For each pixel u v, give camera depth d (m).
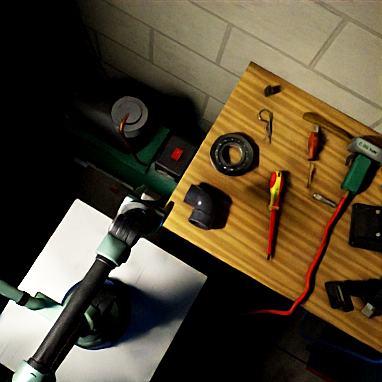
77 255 1.236
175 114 1.940
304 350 1.904
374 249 1.174
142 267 1.243
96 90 1.486
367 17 0.906
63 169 1.972
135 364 1.195
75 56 1.948
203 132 1.958
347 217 1.195
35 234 1.912
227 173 1.171
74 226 1.250
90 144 1.655
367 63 1.027
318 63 1.119
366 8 0.887
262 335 1.903
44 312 1.046
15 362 1.175
